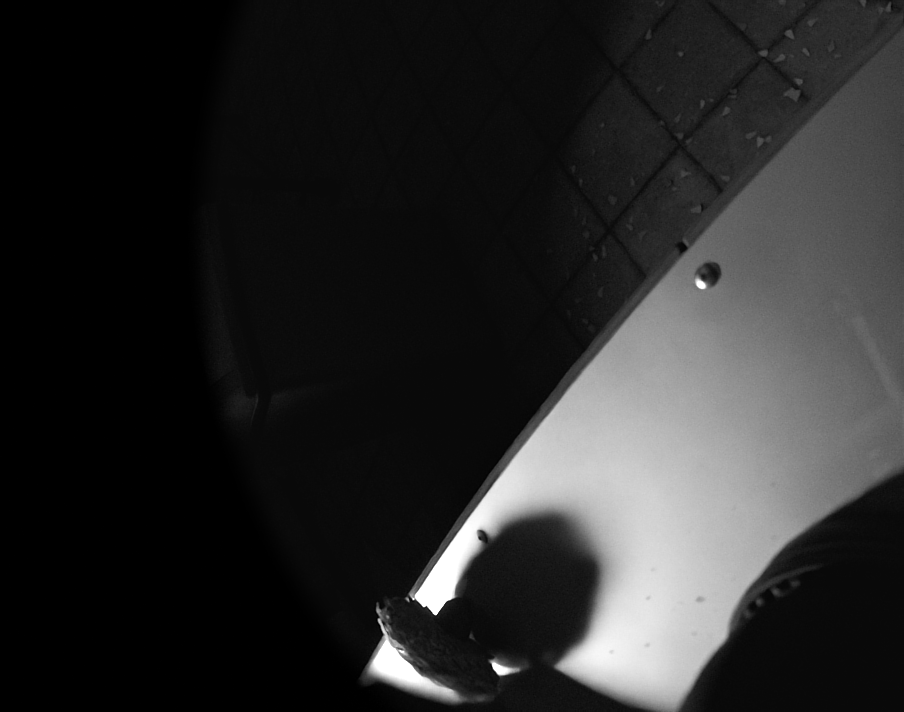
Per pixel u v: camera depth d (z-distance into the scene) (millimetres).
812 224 139
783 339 140
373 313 807
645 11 1042
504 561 158
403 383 870
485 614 162
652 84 1037
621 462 148
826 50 982
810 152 139
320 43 1281
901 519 131
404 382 871
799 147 139
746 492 142
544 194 1079
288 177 1309
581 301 1064
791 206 140
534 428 155
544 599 156
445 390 1053
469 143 1121
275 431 577
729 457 143
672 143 1029
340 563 1319
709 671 83
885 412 136
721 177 1011
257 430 516
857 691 74
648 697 150
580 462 151
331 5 1276
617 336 148
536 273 1083
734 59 1010
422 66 1159
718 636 144
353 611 1203
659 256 1034
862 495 137
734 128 1009
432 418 1115
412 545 1200
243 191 1416
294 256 677
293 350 593
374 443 1214
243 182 867
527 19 1095
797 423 140
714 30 1017
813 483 139
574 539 152
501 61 1106
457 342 975
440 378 987
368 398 794
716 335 143
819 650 83
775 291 140
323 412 685
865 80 137
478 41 1121
